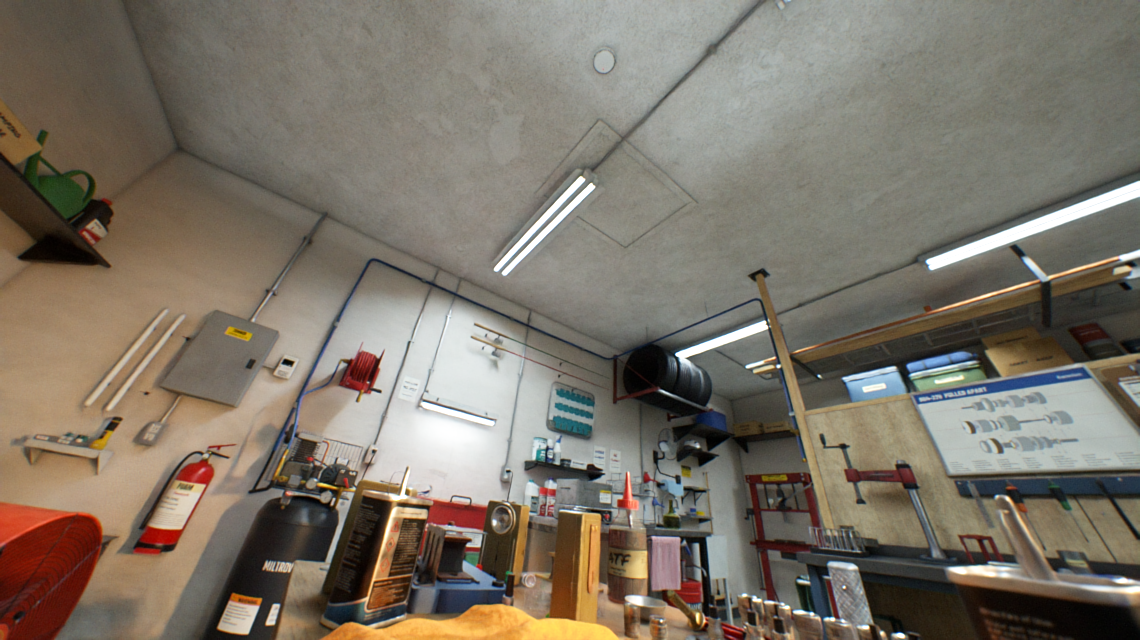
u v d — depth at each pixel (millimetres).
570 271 2754
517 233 2325
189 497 1376
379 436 2090
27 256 1386
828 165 1672
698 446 3678
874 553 1349
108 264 1567
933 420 1367
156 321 1617
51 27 1132
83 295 1509
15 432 1219
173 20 1383
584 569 316
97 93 1405
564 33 1338
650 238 2327
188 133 1924
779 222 2046
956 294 2376
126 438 1417
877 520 1399
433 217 2389
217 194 2078
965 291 2334
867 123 1460
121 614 1199
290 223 2303
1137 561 852
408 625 251
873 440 1531
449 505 1672
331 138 1888
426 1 1279
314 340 2105
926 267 2091
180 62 1548
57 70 1215
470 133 1793
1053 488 1003
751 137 1614
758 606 318
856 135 1516
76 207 1357
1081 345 2273
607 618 363
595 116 1639
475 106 1658
